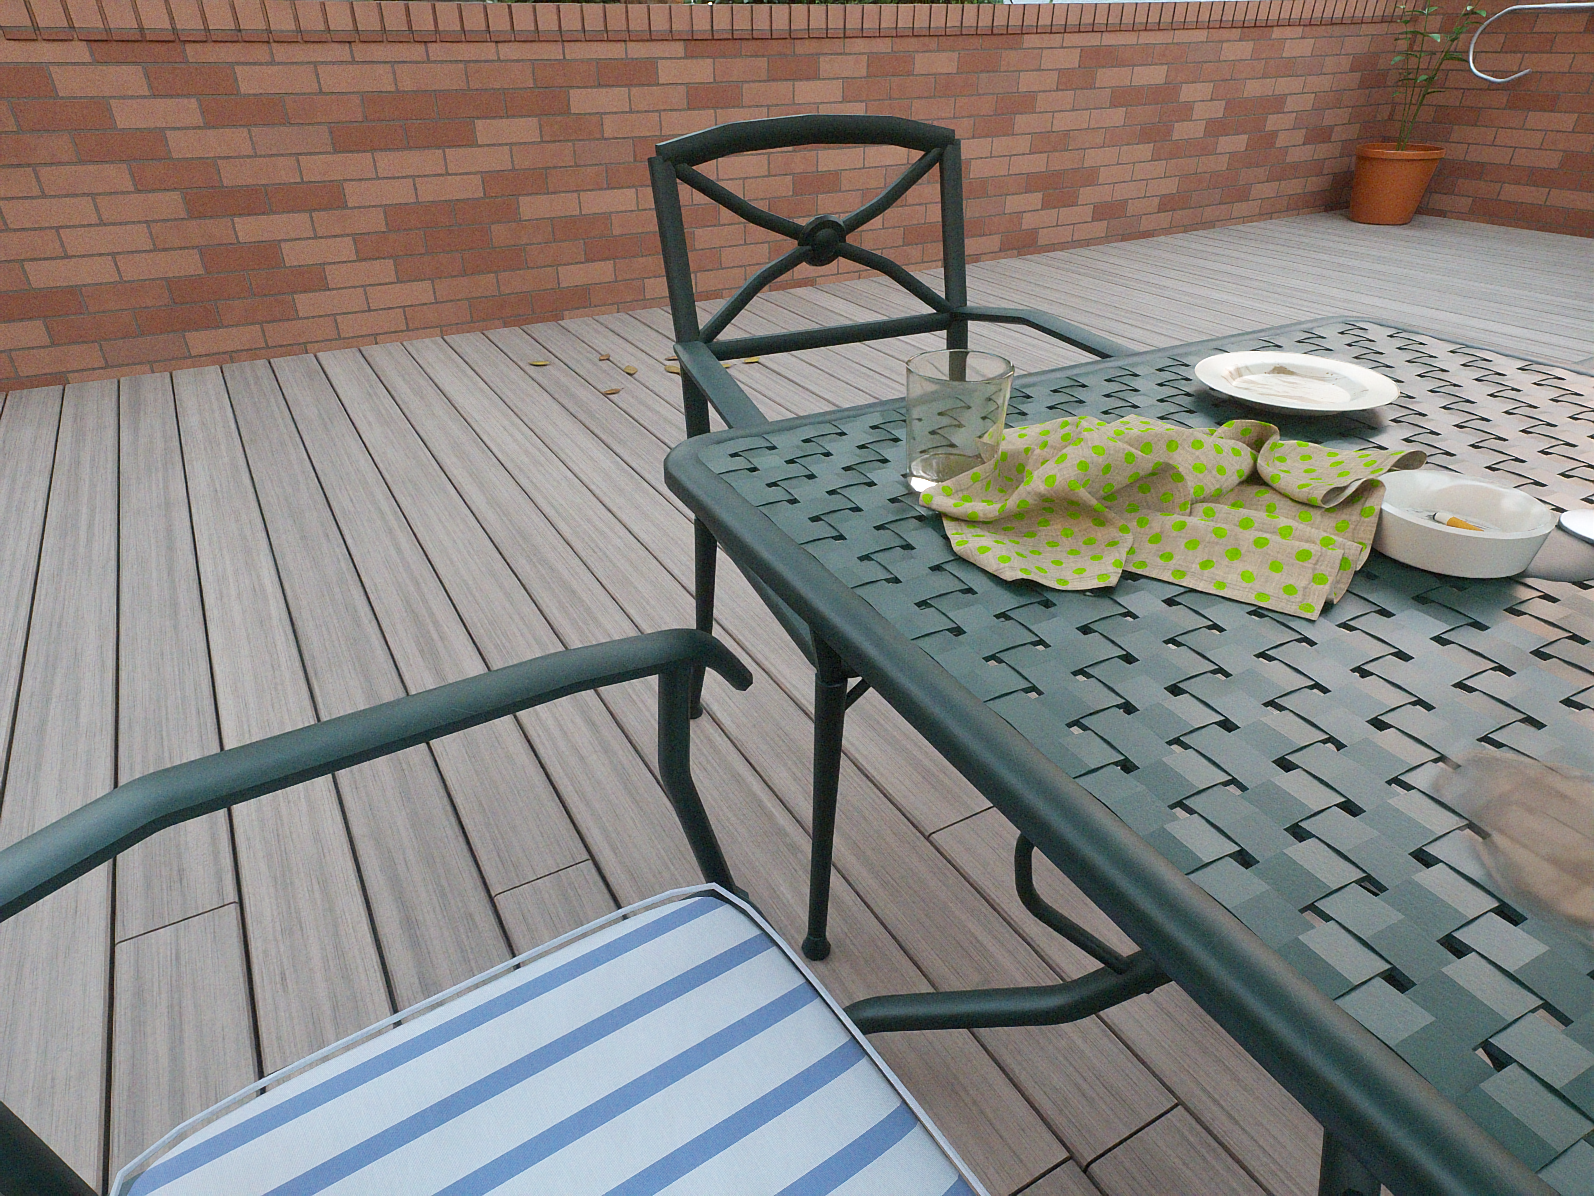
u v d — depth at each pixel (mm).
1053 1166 1041
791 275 4317
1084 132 4764
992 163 4581
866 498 741
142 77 2976
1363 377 926
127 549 2230
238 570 2145
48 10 2815
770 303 4127
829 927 1304
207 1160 575
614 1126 584
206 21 2991
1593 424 866
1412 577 635
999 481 753
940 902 1342
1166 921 398
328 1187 556
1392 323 1142
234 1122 597
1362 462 714
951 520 705
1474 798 458
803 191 4173
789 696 1762
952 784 1546
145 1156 581
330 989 1227
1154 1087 1115
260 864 1406
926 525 704
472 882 1375
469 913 1328
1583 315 3869
